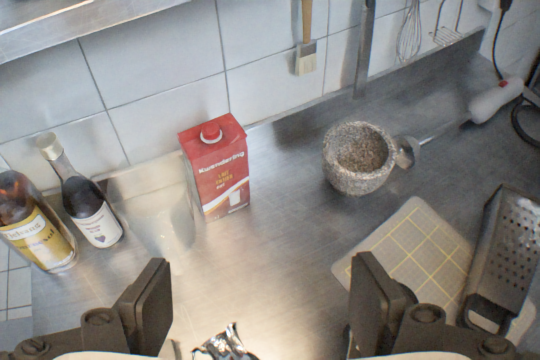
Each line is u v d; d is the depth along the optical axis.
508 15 0.705
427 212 0.467
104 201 0.528
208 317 0.449
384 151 0.518
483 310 0.310
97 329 0.084
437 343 0.052
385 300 0.076
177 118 0.595
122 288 0.514
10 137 0.538
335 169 0.503
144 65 0.521
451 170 0.510
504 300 0.271
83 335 0.080
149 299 0.102
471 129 0.557
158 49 0.512
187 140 0.501
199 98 0.582
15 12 0.305
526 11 0.727
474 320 0.307
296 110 0.636
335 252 0.476
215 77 0.565
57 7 0.287
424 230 0.446
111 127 0.573
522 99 0.550
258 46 0.551
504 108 0.561
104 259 0.564
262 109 0.633
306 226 0.527
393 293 0.076
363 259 0.102
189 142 0.498
